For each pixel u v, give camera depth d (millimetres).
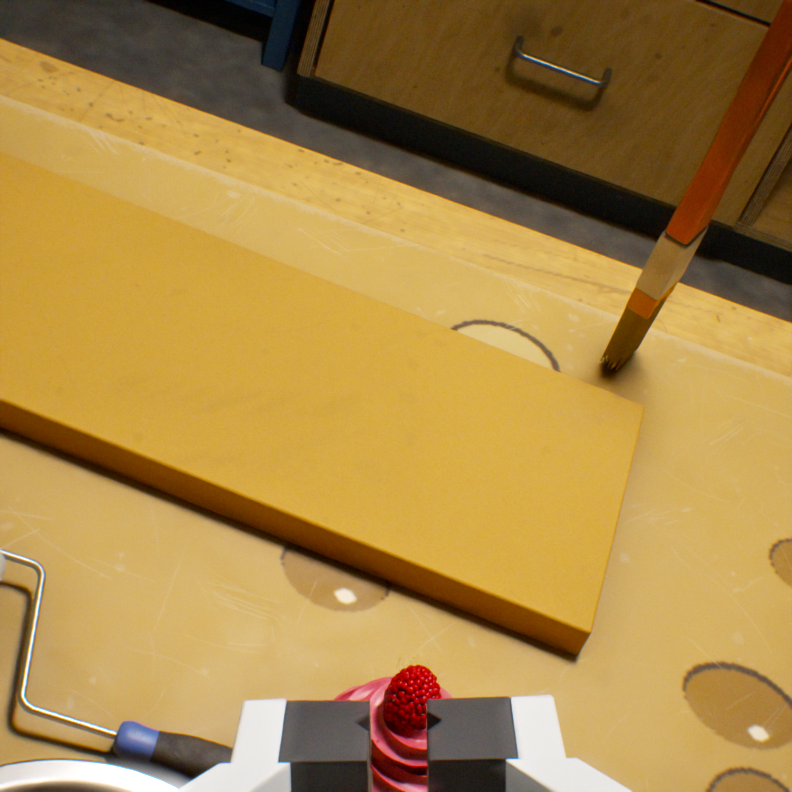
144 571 639
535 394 738
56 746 579
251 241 782
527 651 662
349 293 750
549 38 2057
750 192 2152
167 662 614
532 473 705
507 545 674
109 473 666
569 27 2040
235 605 639
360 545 656
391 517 668
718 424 783
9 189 737
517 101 2132
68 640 609
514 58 2088
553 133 2155
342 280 780
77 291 706
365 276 787
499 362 746
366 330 737
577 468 714
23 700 573
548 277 824
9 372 665
